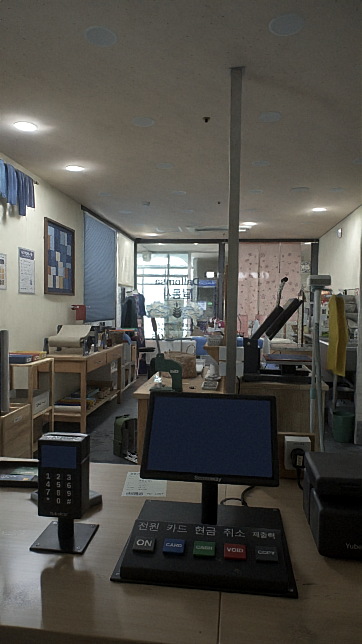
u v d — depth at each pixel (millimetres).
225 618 622
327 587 693
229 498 1006
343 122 3098
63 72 2476
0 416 3134
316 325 2387
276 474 801
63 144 3603
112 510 942
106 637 585
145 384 2953
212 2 1886
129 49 2243
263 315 8264
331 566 750
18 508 945
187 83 2581
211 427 859
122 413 5309
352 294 5942
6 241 3932
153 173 4371
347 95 2701
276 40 2150
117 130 3296
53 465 790
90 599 658
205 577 687
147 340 8501
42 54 2299
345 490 791
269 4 1894
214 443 842
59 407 4555
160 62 2360
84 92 2708
